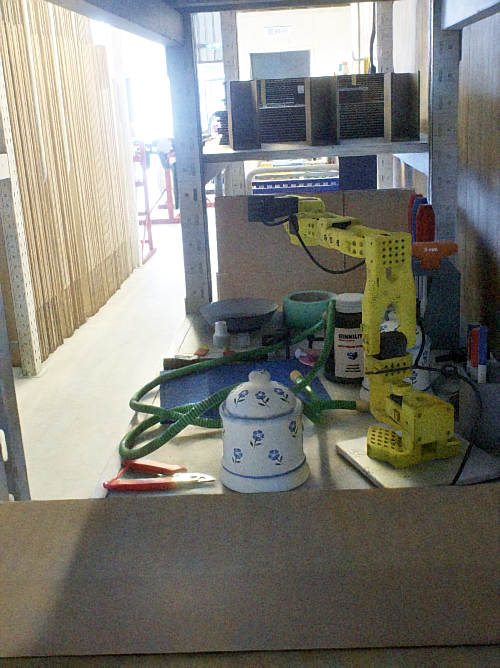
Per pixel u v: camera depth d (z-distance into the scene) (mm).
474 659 286
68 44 4900
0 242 4075
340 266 2124
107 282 5673
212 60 15764
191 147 1627
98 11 911
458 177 1865
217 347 1425
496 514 383
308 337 1334
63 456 3145
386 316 1558
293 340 1352
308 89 1682
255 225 2116
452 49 1495
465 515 383
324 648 295
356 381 1207
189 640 303
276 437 872
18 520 402
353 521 384
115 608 325
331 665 287
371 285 927
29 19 4242
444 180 1563
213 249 7419
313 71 12059
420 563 346
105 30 5896
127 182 6555
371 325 938
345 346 1196
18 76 4077
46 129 4450
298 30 11923
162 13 1282
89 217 5247
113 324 5029
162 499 414
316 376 1239
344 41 11927
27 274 4024
